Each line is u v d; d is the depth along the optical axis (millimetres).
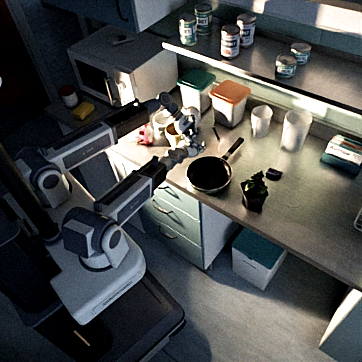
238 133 1703
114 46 1799
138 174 1170
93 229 947
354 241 1285
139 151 1673
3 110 3073
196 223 1714
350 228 1321
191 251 2007
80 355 1504
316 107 1568
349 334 1482
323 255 1259
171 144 1666
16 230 914
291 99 1625
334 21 1279
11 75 2994
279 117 1710
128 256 1088
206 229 1790
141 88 1739
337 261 1240
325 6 1264
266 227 1351
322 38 1347
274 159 1576
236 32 1323
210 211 1717
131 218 2340
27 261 990
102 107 1917
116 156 1815
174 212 1794
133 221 2356
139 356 1735
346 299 1696
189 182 1469
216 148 1648
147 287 1898
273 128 1708
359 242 1281
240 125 1740
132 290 1895
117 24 1508
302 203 1411
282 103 1673
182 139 1622
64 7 1669
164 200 1783
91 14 1575
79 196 1259
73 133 1199
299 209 1393
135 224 2371
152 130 1764
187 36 1460
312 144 1619
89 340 1482
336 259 1245
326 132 1594
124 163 1784
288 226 1347
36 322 1147
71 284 1042
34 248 1016
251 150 1623
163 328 1793
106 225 959
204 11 1457
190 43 1484
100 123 1272
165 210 1851
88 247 947
